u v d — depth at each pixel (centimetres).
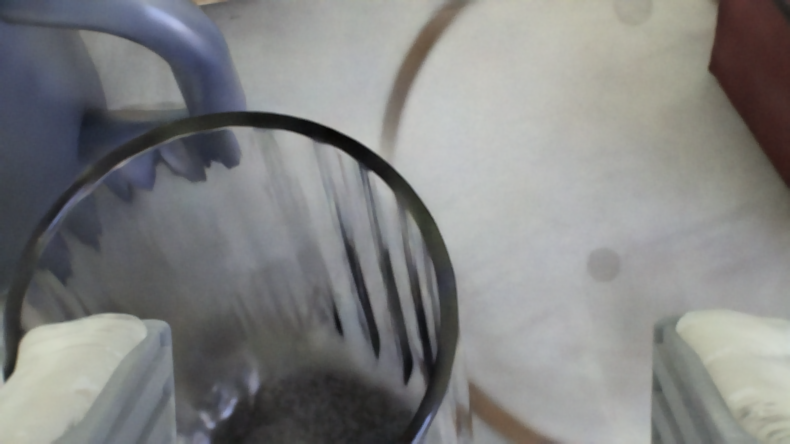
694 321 15.1
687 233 34.6
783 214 34.6
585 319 34.1
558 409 33.4
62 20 28.7
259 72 37.0
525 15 36.9
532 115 36.0
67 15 28.6
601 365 33.7
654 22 36.6
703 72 36.0
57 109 32.5
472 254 34.8
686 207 34.8
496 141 35.8
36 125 31.7
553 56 36.5
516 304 34.3
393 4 37.3
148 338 15.4
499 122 36.0
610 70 36.2
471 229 35.1
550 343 34.0
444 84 36.4
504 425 33.3
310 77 36.8
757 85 33.7
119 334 15.1
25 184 32.5
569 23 36.7
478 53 36.7
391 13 37.2
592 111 35.9
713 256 34.4
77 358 14.5
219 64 29.8
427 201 35.4
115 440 13.4
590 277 34.4
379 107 36.4
